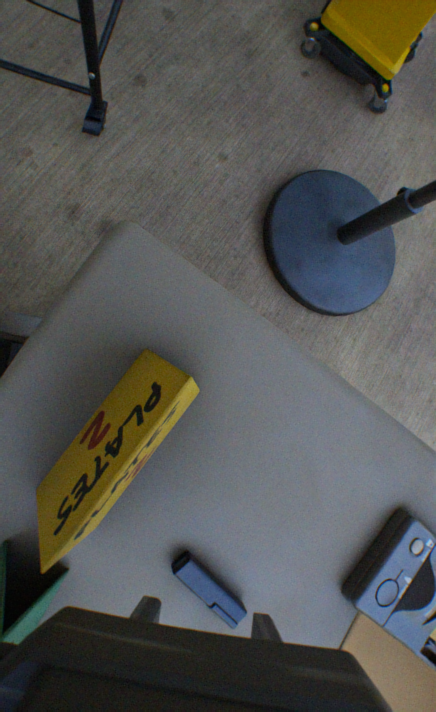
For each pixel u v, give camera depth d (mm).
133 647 81
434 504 241
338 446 220
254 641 92
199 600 193
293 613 208
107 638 83
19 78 849
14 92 845
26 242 847
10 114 841
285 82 1061
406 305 1144
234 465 202
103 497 133
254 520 204
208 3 1001
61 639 80
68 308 181
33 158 855
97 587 179
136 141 928
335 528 218
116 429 153
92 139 897
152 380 160
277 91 1051
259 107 1031
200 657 81
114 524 183
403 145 1179
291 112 1060
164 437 189
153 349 192
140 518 187
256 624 134
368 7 901
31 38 860
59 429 178
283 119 1051
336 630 216
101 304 186
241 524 201
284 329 1020
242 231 998
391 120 1171
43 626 87
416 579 215
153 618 126
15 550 169
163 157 946
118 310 188
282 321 1020
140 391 161
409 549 216
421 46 1233
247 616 200
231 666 79
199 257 963
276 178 1034
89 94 774
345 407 222
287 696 72
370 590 206
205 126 982
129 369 187
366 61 1010
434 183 647
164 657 79
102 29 911
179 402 151
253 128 1022
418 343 1153
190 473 195
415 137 1198
